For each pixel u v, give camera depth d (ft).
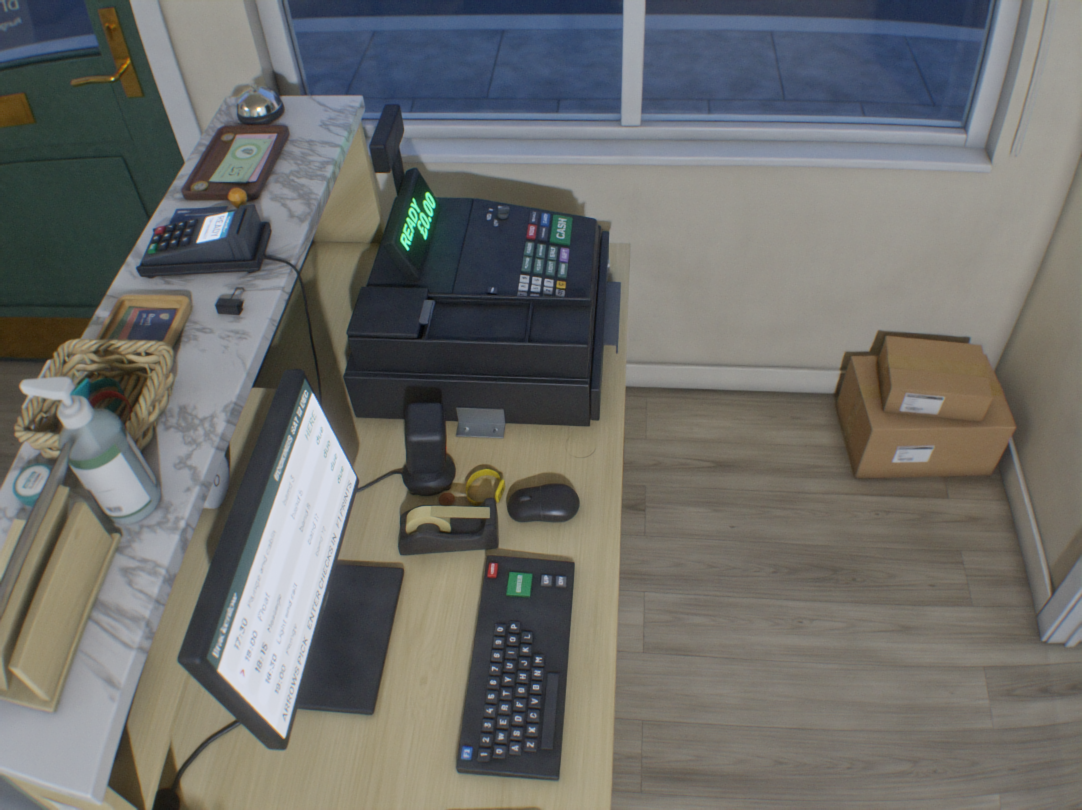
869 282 7.254
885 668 6.435
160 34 6.075
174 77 6.336
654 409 8.190
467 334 4.634
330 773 3.691
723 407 8.167
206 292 4.177
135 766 3.186
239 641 3.105
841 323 7.617
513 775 3.616
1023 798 5.646
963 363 7.113
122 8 5.977
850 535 7.203
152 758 3.210
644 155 6.508
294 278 4.328
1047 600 6.436
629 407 8.220
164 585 3.170
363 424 4.965
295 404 3.618
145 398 3.473
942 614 6.691
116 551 3.234
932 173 6.433
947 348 7.234
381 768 3.698
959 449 7.253
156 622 3.113
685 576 7.026
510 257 5.061
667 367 8.147
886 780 5.883
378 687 3.901
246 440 4.227
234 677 3.057
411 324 4.575
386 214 7.173
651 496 7.547
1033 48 5.579
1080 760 5.752
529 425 4.903
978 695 6.232
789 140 6.553
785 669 6.477
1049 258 6.759
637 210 6.923
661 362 8.171
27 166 7.112
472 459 4.763
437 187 6.930
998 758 5.889
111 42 6.172
